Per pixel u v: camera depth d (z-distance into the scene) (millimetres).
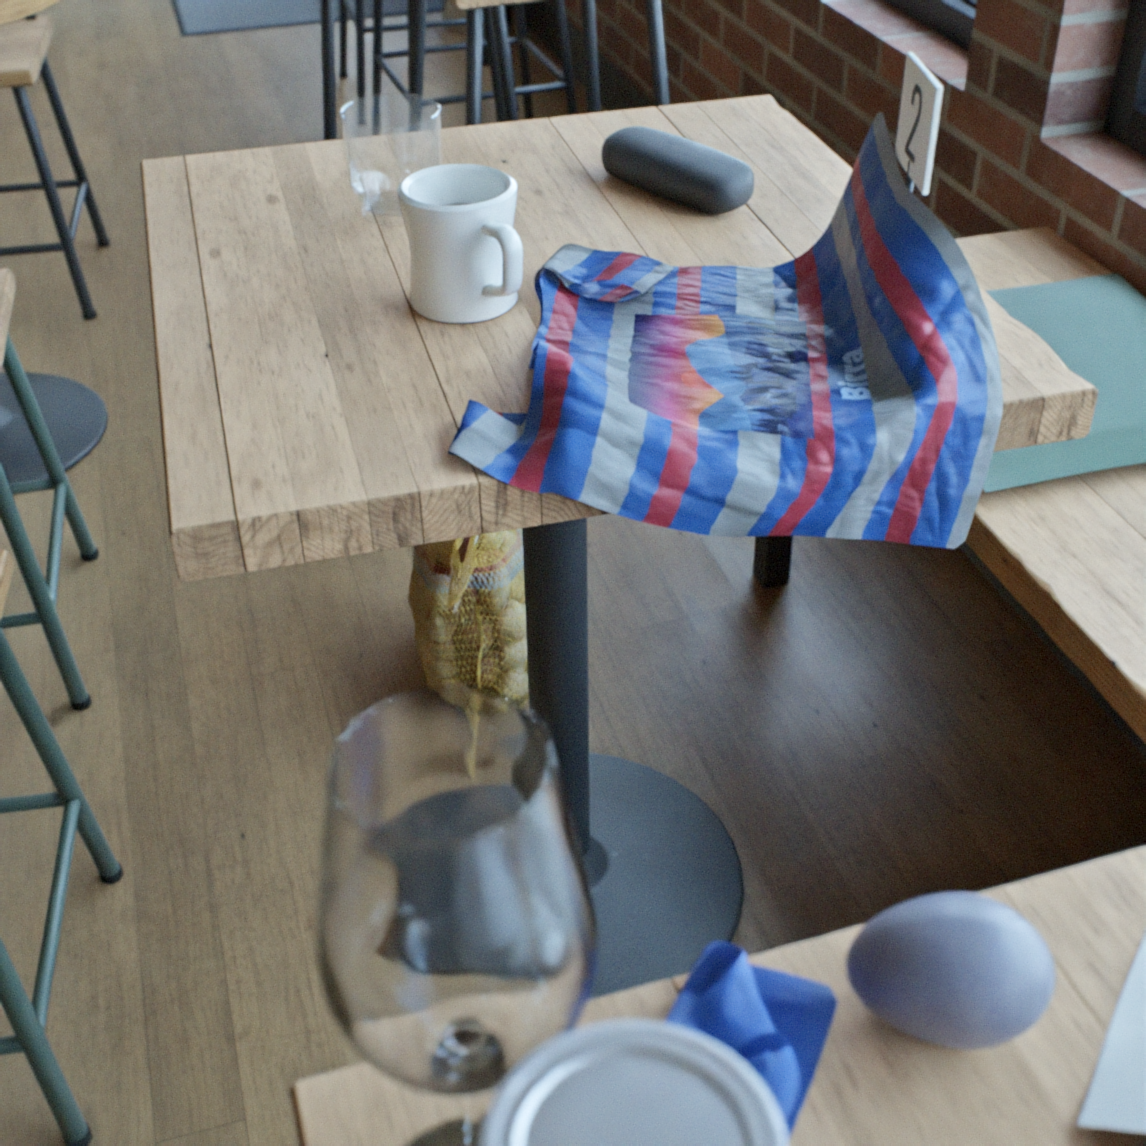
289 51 3988
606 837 1634
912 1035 569
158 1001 1499
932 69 2121
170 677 1905
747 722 1824
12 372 1888
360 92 3473
